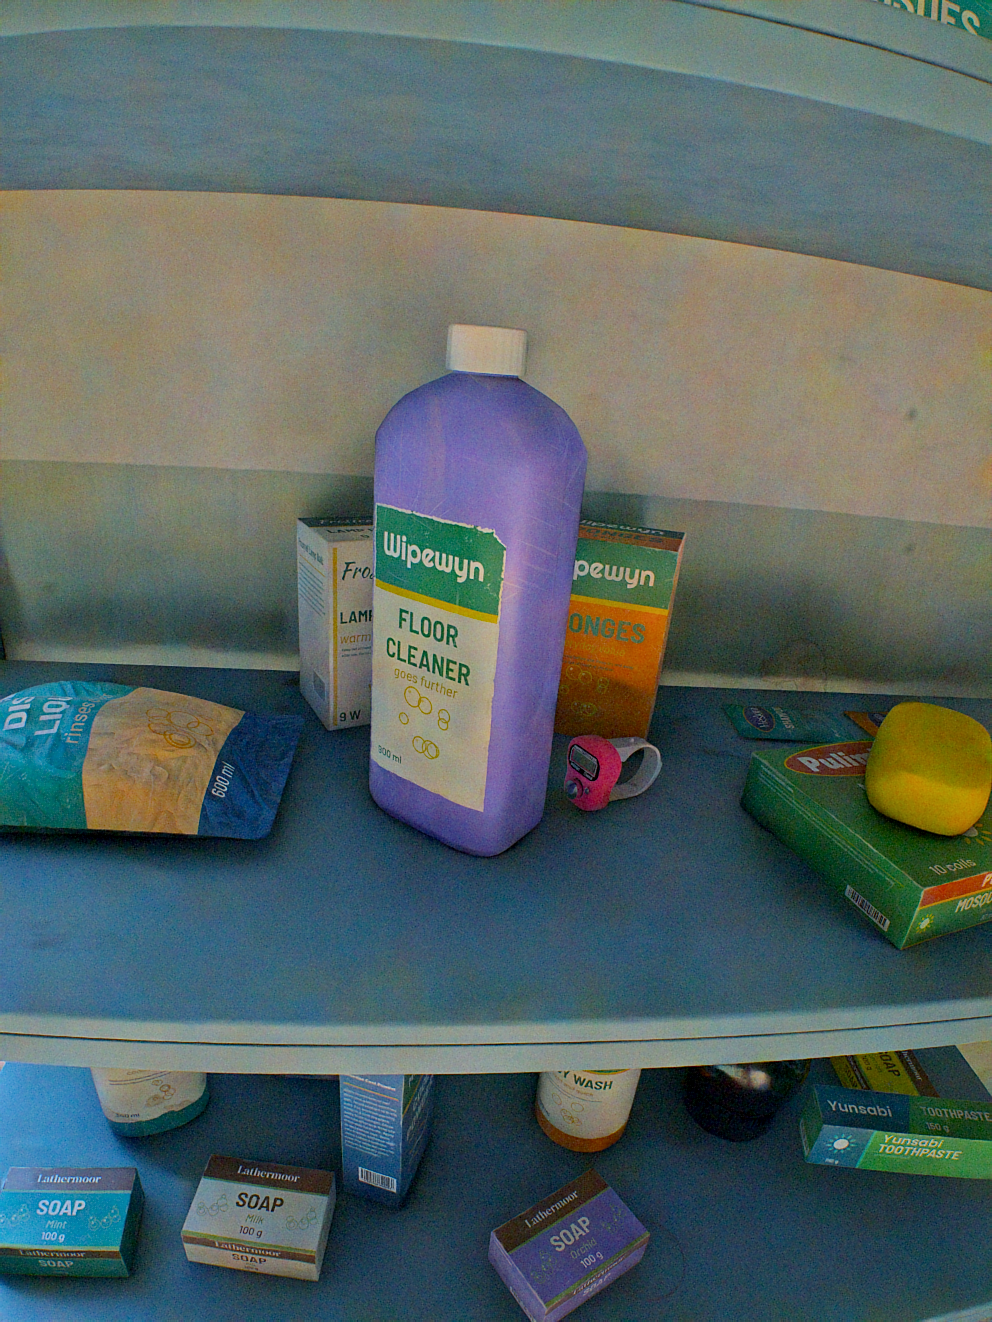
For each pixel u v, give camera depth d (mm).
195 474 511
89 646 552
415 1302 450
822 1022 294
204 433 500
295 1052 274
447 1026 275
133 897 319
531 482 294
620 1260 459
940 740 368
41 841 347
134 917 308
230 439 504
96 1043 265
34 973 274
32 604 535
